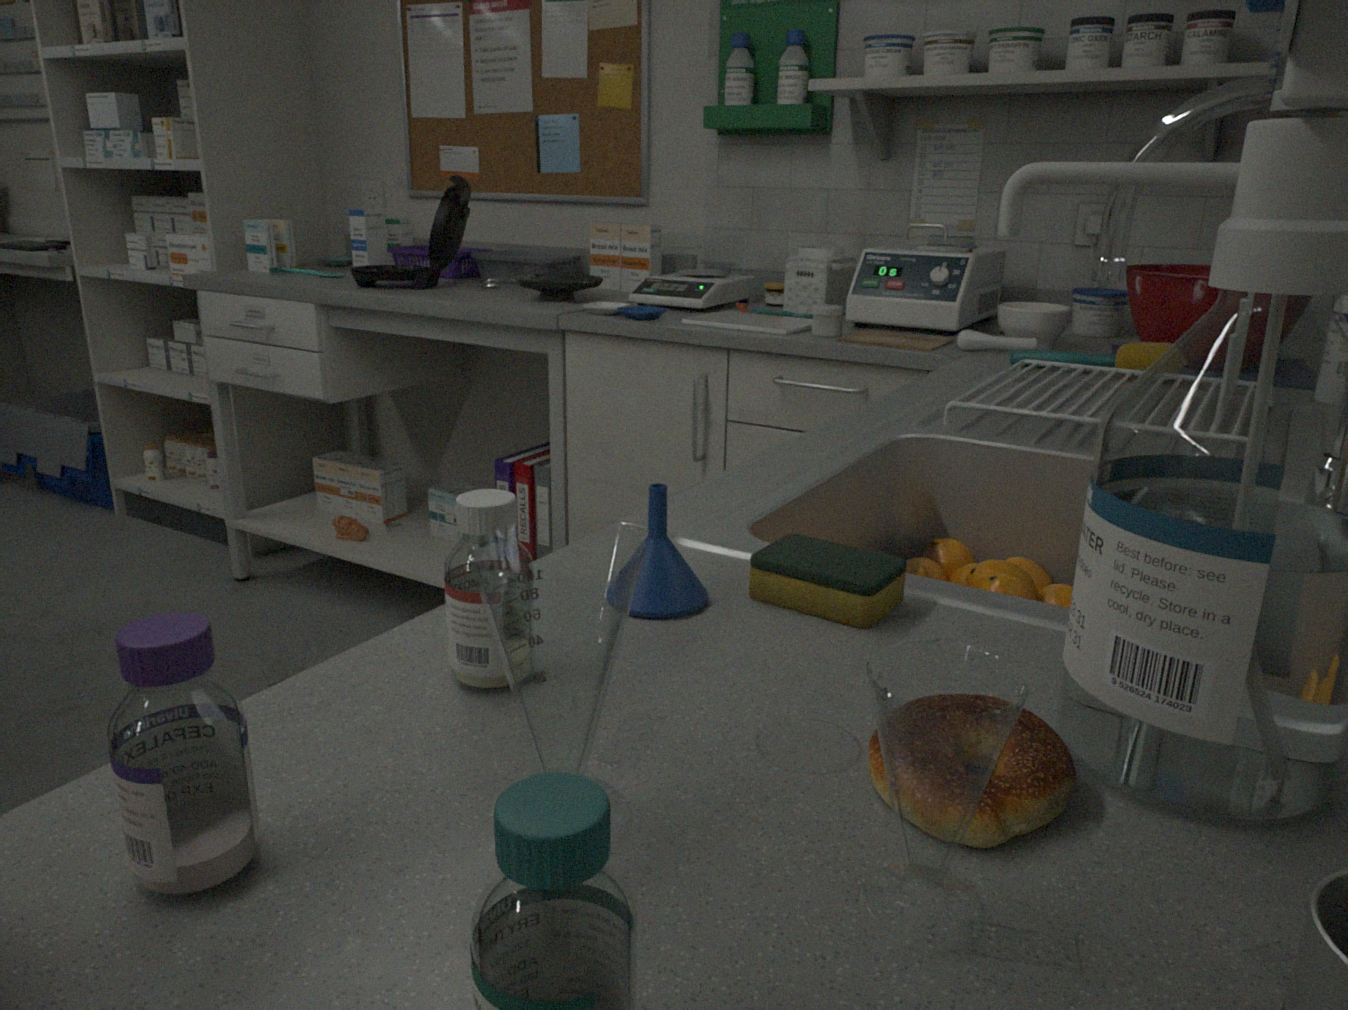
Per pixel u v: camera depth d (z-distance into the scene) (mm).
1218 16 1811
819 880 431
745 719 557
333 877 428
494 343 2328
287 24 3062
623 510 2209
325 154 3229
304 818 466
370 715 555
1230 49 1920
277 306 2635
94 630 2759
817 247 2251
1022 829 454
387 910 409
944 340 1856
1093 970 385
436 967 380
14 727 2280
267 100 3048
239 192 3022
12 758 2161
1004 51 1981
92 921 401
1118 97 2035
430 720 551
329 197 3269
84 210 3360
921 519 1202
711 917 408
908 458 1184
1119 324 1949
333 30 3078
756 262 2538
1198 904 421
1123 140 2050
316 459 3088
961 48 2024
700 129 2532
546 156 2777
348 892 419
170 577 3123
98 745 2214
